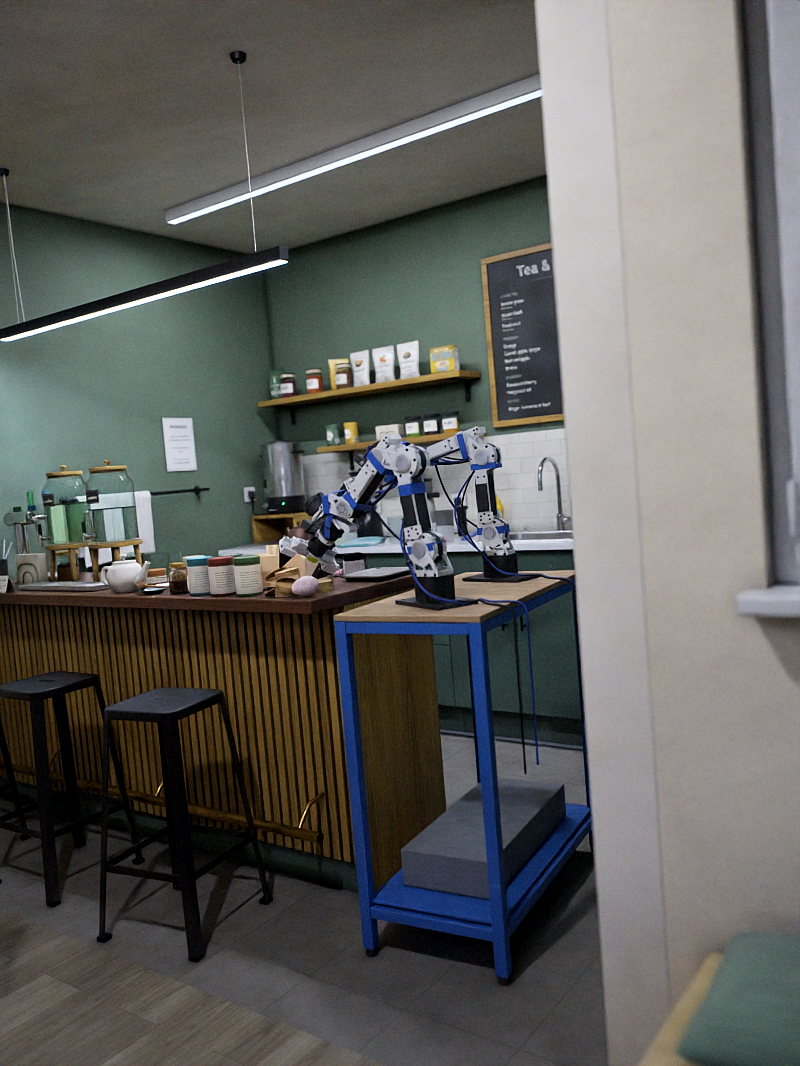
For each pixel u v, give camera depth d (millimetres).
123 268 4520
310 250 5118
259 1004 2157
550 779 3526
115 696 3274
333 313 5068
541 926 2413
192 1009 2159
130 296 3199
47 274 4173
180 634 3037
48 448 4156
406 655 2827
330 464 5187
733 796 1404
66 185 3845
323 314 5111
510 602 2253
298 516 4953
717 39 1301
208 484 4941
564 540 3783
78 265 4309
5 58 2709
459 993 2135
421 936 2413
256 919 2583
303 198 4291
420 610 2241
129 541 3301
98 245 4403
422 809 2876
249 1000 2178
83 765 3447
